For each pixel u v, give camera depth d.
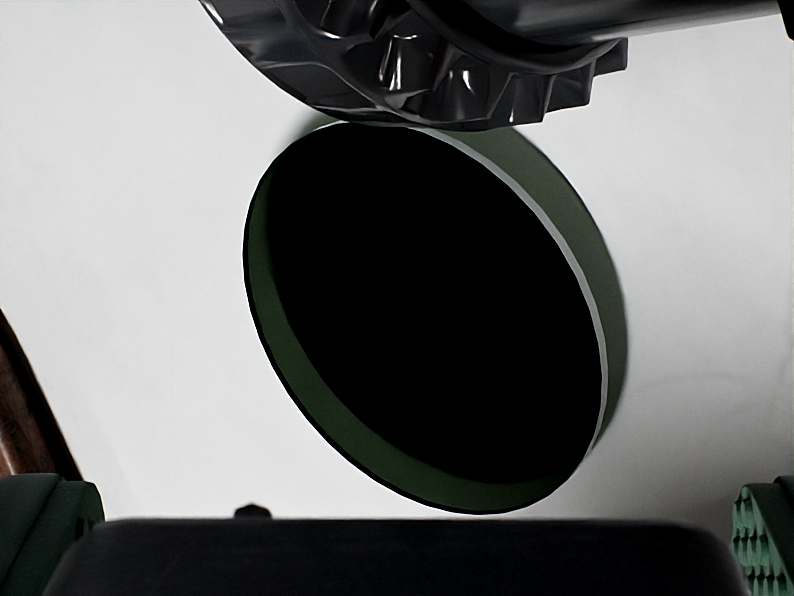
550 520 0.078
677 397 0.235
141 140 0.279
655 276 0.229
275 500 0.299
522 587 0.071
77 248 0.302
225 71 0.261
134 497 0.324
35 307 0.317
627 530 0.077
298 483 0.293
